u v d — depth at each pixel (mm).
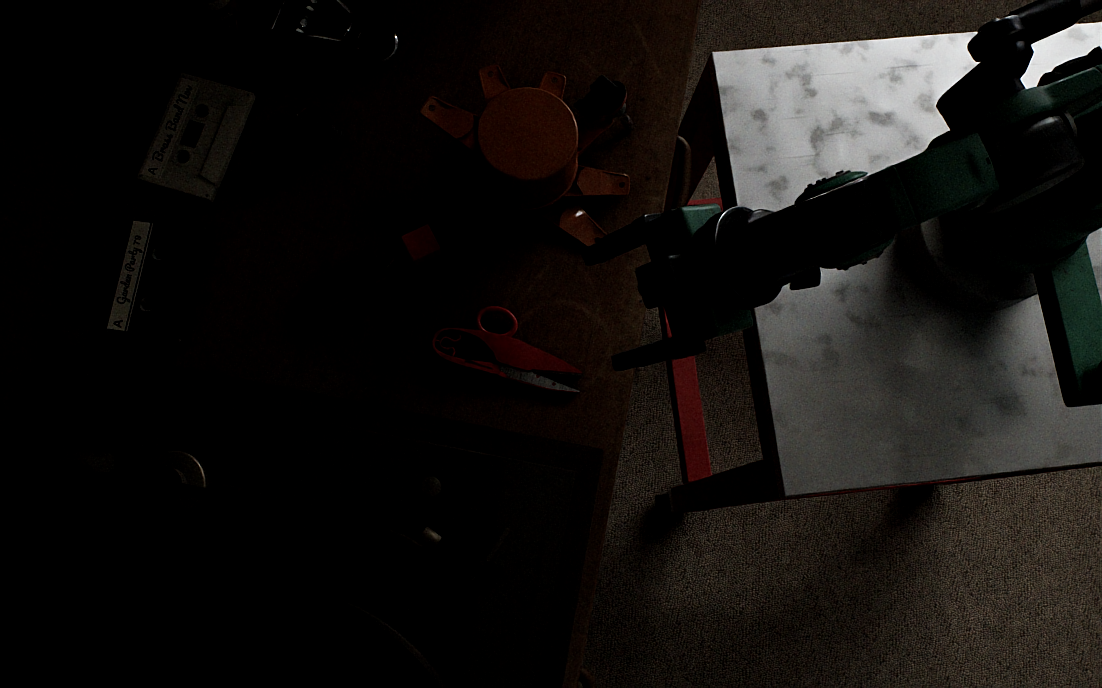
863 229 436
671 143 762
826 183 443
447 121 710
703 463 1234
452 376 710
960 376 842
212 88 748
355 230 734
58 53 635
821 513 1432
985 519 1440
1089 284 774
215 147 735
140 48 746
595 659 1370
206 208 734
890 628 1396
